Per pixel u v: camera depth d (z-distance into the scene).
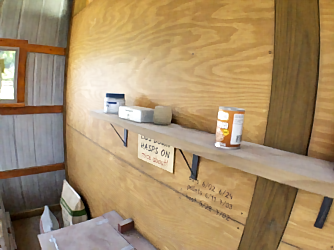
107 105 0.995
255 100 0.608
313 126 0.480
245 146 0.565
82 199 1.868
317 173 0.361
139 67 1.035
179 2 0.812
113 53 1.235
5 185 1.774
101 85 1.370
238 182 0.660
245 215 0.639
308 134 0.491
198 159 0.785
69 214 1.620
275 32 0.541
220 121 0.536
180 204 0.865
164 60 0.897
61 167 2.248
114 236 1.065
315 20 0.446
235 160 0.469
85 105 1.611
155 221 1.004
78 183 1.908
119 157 1.229
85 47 1.603
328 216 0.437
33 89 1.927
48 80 2.025
